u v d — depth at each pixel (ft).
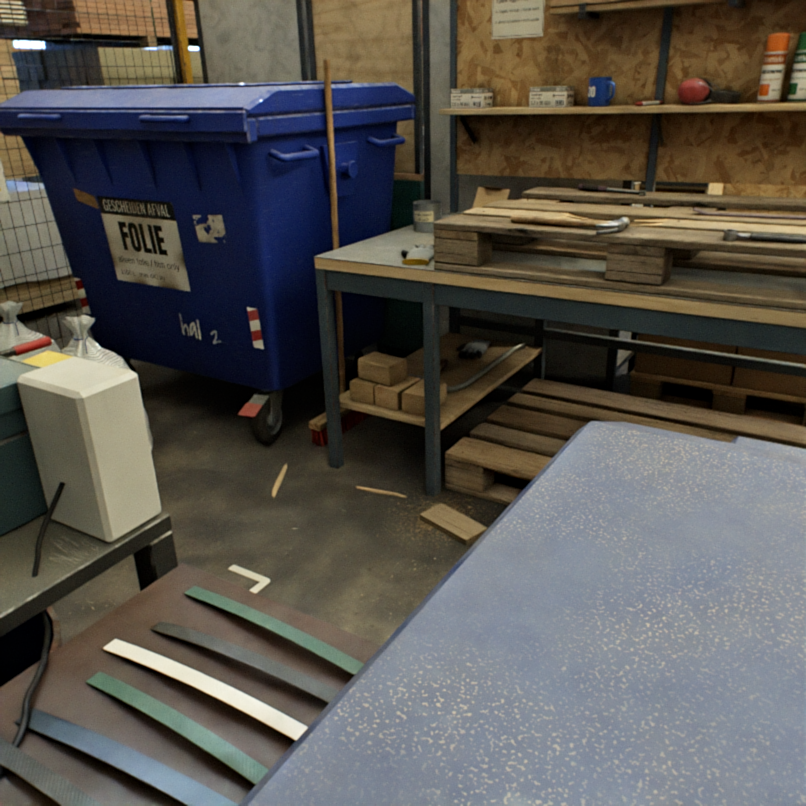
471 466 8.381
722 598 1.378
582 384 11.505
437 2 10.315
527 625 1.323
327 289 8.343
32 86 16.917
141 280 9.930
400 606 6.784
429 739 1.103
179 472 9.259
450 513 8.069
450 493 8.598
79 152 9.512
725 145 8.546
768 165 8.392
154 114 8.273
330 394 8.832
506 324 10.767
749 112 8.314
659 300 6.402
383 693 1.187
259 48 12.114
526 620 1.335
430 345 7.823
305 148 8.663
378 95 9.498
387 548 7.626
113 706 2.333
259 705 2.264
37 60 16.496
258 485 8.900
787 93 8.074
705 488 1.738
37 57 16.463
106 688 2.379
